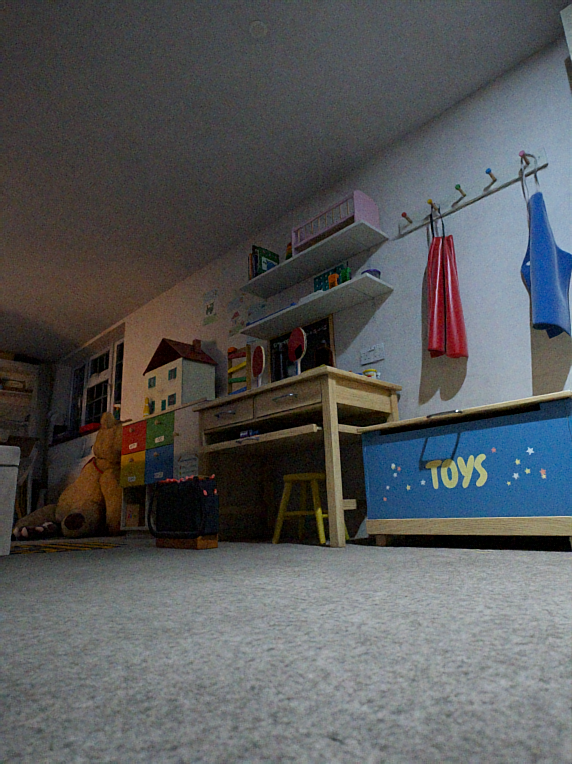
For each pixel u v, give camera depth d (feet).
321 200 9.976
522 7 6.461
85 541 10.255
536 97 6.999
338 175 9.583
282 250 10.641
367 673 1.431
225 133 8.416
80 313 15.579
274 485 9.688
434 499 5.601
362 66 7.237
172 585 3.369
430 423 5.965
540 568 3.528
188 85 7.447
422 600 2.502
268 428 8.835
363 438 6.461
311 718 1.137
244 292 11.422
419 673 1.414
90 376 18.889
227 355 10.677
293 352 7.462
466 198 7.500
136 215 10.615
